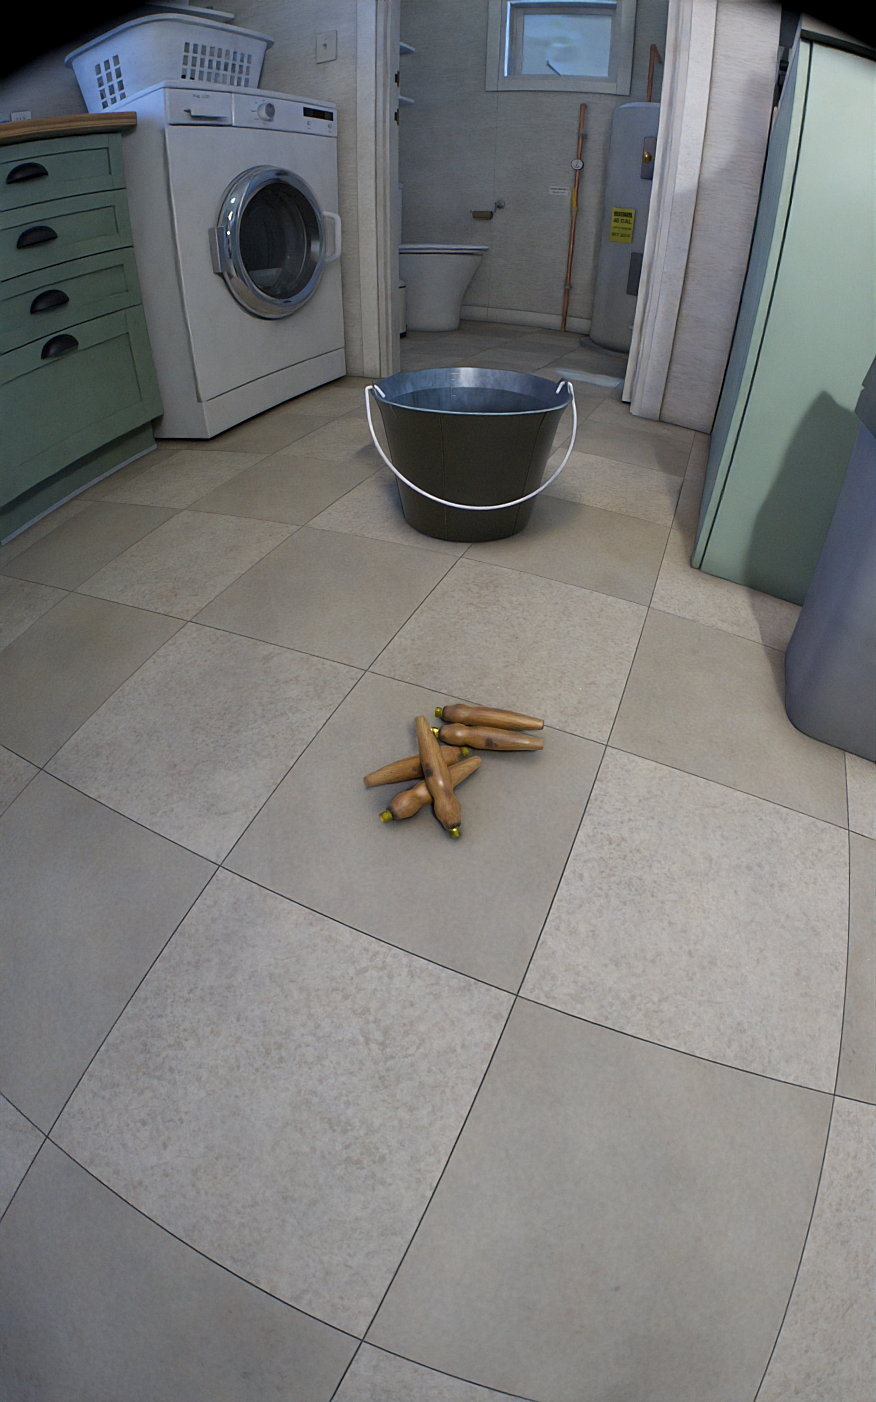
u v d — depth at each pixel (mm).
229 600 813
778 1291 300
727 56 581
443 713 646
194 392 1173
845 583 526
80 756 618
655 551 936
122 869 527
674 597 845
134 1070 407
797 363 592
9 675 714
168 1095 398
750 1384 252
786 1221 337
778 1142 380
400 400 882
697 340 1249
